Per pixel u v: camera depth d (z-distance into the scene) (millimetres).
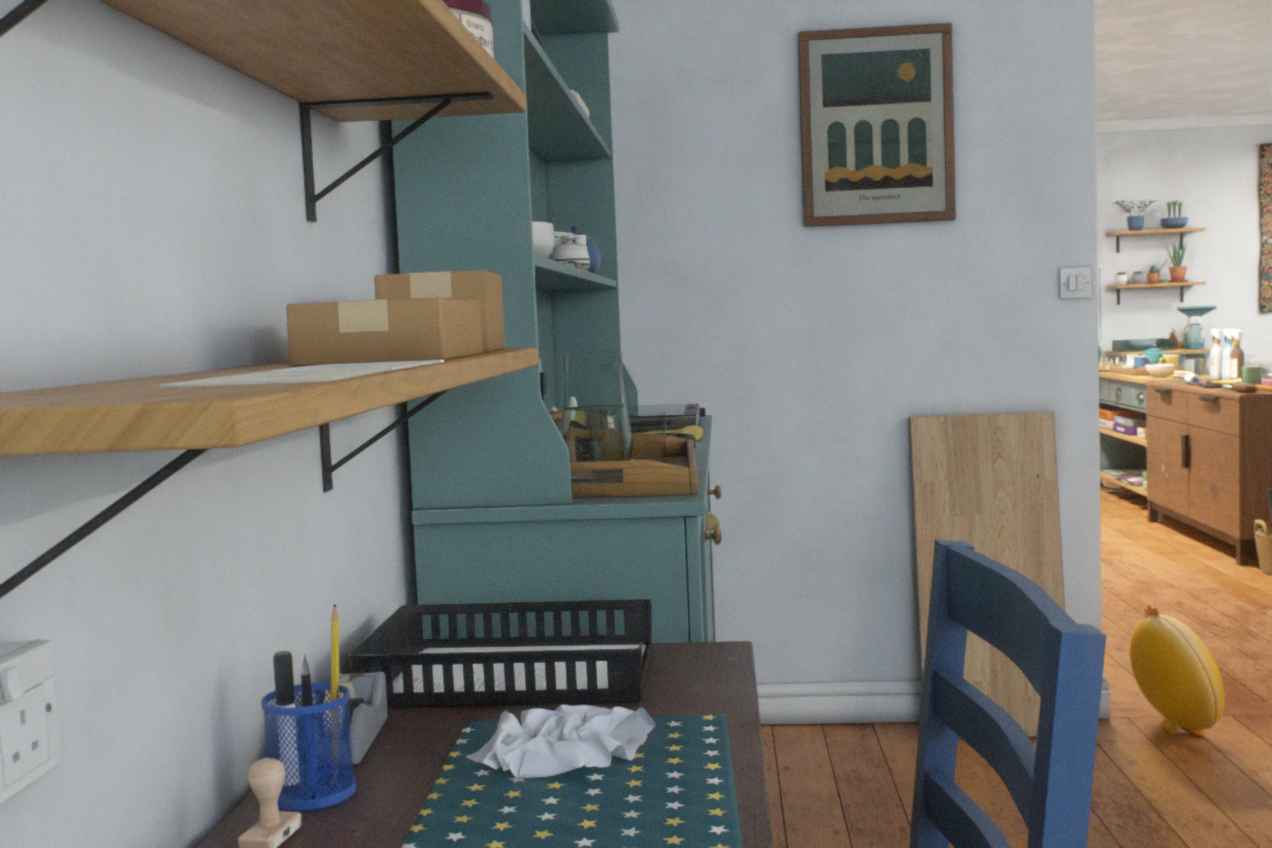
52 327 923
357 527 1667
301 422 718
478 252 1845
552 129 2823
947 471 3526
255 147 1346
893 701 3625
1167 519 6758
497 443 1866
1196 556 5771
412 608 1709
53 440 632
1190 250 9574
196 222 1186
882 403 3573
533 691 1449
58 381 929
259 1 1032
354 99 1488
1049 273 3511
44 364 911
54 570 914
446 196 1841
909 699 3621
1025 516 3500
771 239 3558
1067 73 3463
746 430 3607
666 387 3613
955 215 3496
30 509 886
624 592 1870
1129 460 7926
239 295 1286
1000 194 3503
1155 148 9531
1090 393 3530
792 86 3519
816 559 3623
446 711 1442
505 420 1862
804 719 3648
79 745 940
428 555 1886
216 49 1198
